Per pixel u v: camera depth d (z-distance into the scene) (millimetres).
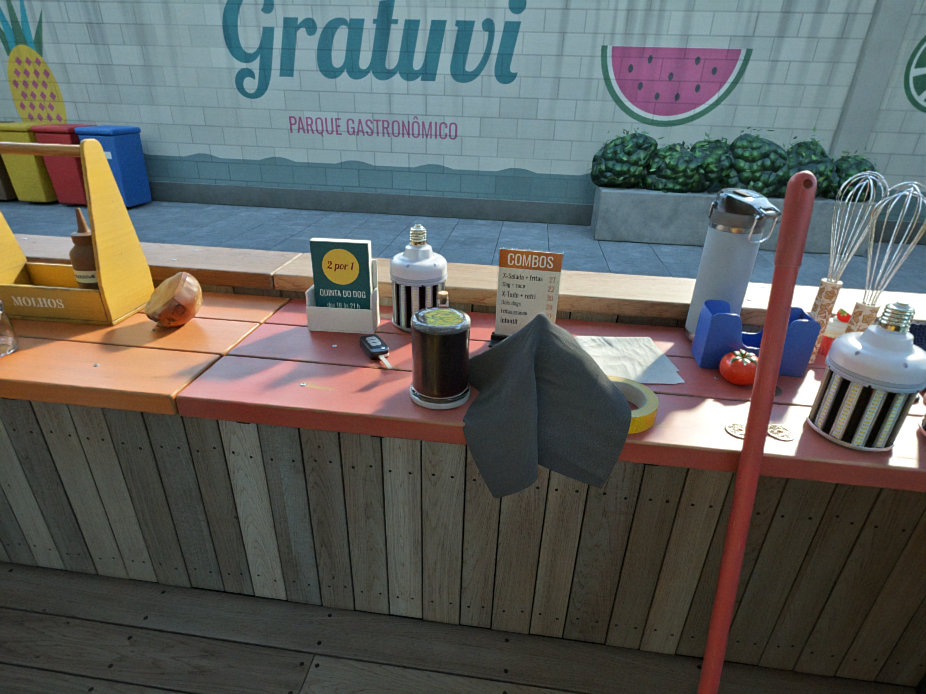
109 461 1350
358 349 860
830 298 811
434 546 1331
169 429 1277
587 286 1025
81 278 912
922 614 1225
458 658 1374
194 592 1529
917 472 621
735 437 667
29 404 1299
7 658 1340
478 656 1380
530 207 5973
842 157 5069
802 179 553
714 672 678
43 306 908
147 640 1394
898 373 591
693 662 1382
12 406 1309
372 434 701
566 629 1404
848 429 658
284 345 866
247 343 868
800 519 1153
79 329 898
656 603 1317
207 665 1338
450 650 1393
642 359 848
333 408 700
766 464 643
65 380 745
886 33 4812
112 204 891
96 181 853
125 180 5881
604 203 5225
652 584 1293
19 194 6056
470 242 5178
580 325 977
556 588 1343
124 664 1335
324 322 912
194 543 1447
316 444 1238
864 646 1291
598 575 1304
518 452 650
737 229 807
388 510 1301
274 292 1076
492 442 657
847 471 632
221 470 1314
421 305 918
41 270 1009
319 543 1382
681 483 1152
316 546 1389
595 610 1359
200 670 1326
